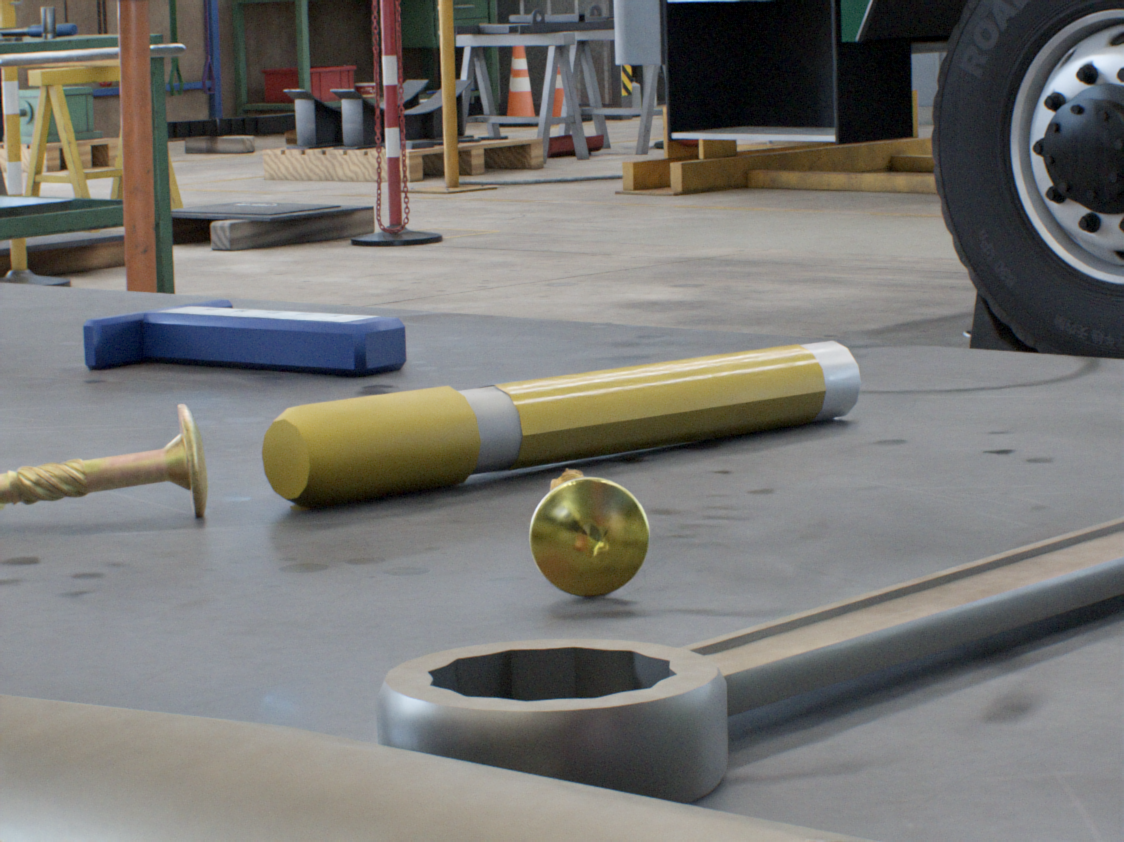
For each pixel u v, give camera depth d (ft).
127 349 2.484
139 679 1.372
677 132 24.614
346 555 1.650
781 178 42.842
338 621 1.483
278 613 1.506
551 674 1.218
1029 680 1.314
